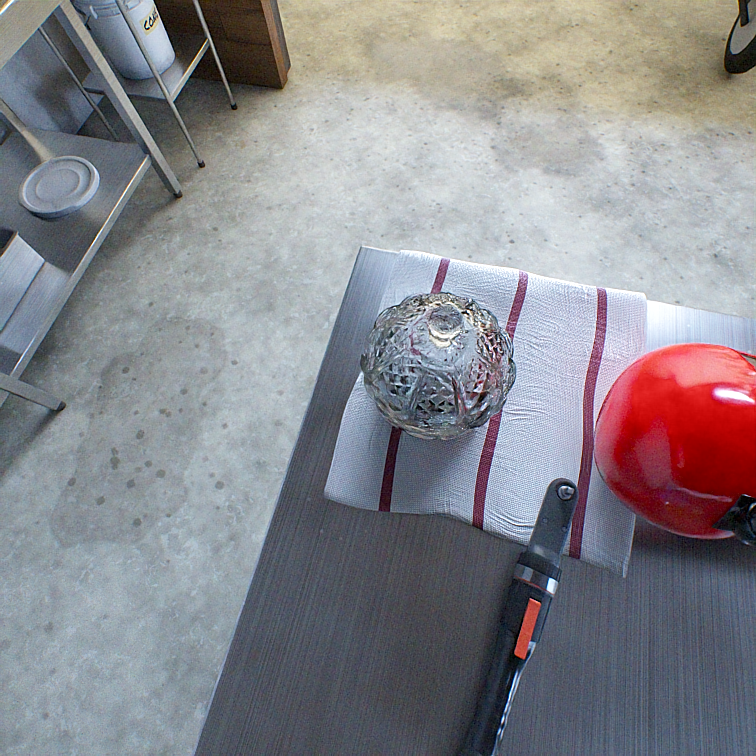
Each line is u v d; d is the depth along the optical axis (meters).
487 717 0.336
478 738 0.333
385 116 1.892
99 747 1.062
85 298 1.590
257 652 0.385
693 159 1.710
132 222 1.723
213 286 1.581
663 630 0.377
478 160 1.762
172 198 1.763
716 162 1.697
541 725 0.355
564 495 0.395
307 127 1.888
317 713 0.366
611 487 0.372
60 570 1.224
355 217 1.674
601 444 0.384
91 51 1.240
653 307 0.501
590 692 0.362
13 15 1.013
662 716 0.354
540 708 0.360
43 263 1.384
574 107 1.858
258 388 1.415
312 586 0.404
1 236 1.311
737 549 0.399
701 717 0.353
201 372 1.447
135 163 1.543
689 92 1.858
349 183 1.746
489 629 0.384
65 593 1.200
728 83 1.866
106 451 1.356
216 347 1.482
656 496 0.333
